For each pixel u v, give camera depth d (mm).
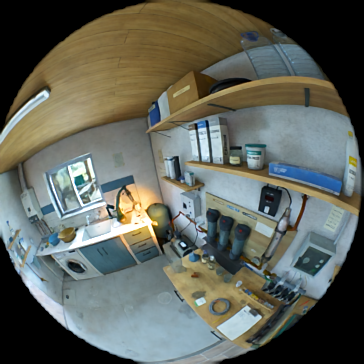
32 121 246
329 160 158
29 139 384
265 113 395
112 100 799
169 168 1257
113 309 749
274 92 208
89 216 1579
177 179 1203
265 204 513
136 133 1772
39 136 532
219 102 418
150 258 1829
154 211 1892
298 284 209
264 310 259
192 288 681
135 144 1813
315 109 140
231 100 380
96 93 558
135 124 1720
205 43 256
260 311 270
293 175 268
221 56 361
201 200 1152
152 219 1893
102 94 616
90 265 1214
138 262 1691
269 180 341
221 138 558
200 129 661
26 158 624
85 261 1165
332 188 115
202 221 1225
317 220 241
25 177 692
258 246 621
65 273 1042
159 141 1615
